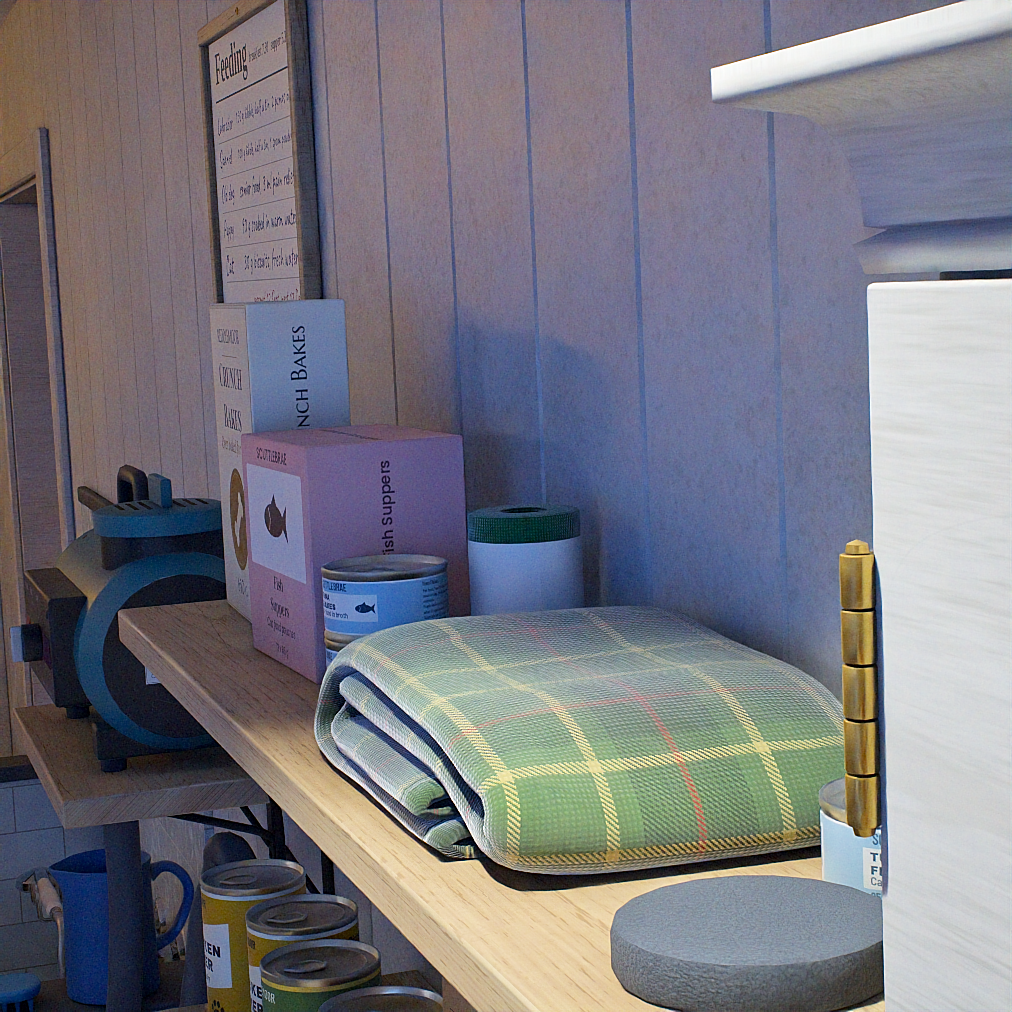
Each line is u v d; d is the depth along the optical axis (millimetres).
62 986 2293
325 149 1617
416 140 1380
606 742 764
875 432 453
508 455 1249
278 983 1218
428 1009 1162
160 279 2409
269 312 1286
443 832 780
